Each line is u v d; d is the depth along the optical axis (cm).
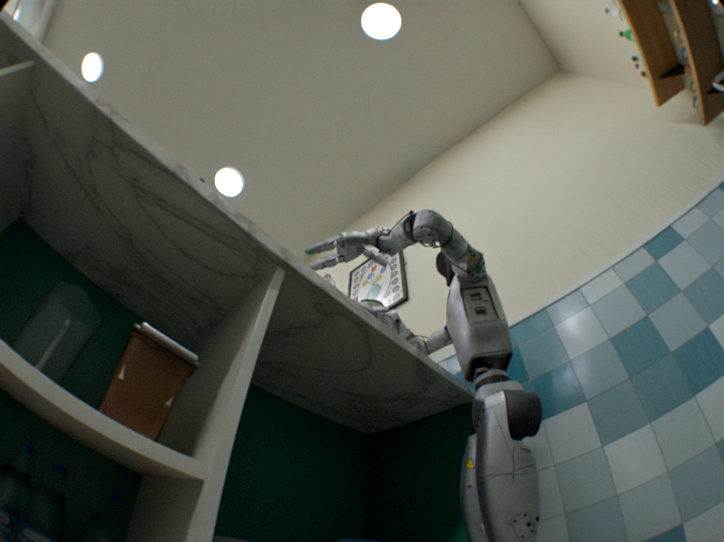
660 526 29.6
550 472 61.6
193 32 168.2
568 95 153.4
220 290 59.3
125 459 31.7
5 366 13.9
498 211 146.2
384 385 82.5
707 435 33.1
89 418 19.5
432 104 215.2
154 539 25.3
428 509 73.4
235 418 32.5
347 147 243.6
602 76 132.2
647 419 49.4
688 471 32.4
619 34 81.1
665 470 37.7
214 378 43.6
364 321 63.9
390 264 191.7
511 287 113.3
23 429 29.2
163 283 58.7
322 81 205.6
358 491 90.4
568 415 68.3
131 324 64.3
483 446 41.3
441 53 186.3
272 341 70.3
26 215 44.8
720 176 53.8
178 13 154.0
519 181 146.5
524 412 43.0
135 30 155.3
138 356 30.7
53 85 27.1
